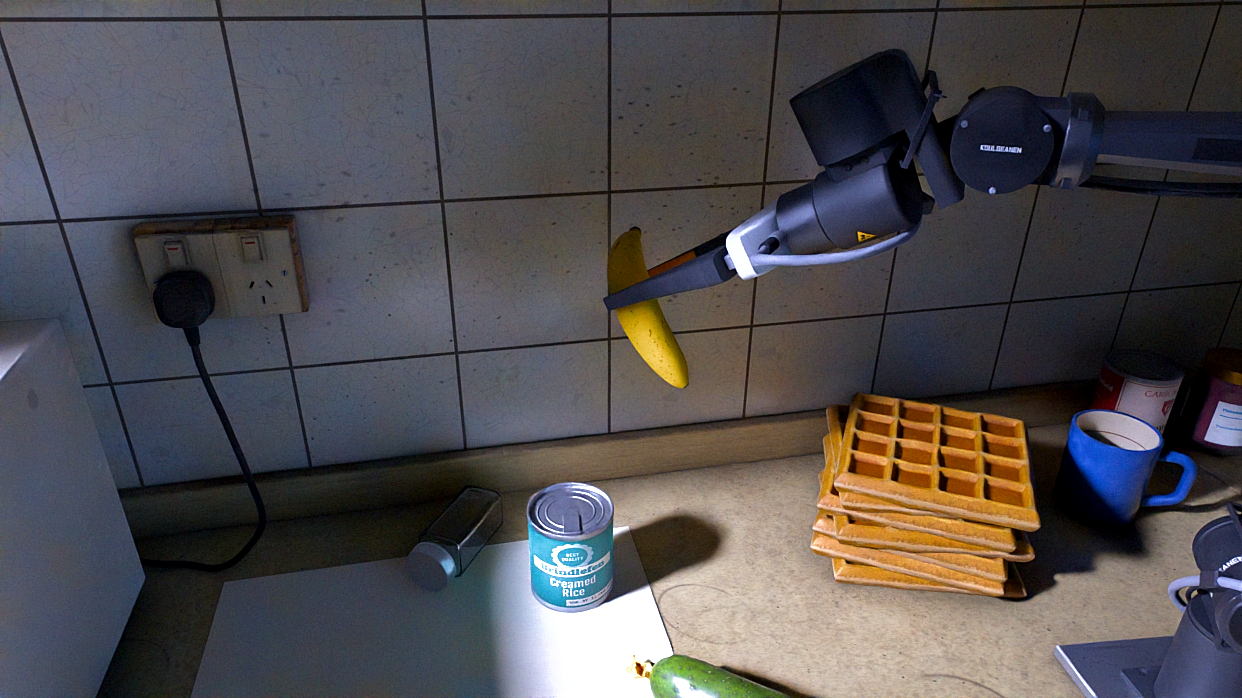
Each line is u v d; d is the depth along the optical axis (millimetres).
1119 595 758
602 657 686
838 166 543
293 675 668
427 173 730
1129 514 836
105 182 678
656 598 748
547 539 697
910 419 830
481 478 868
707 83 748
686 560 792
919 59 781
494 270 783
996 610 739
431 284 776
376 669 674
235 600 741
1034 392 984
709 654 691
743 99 761
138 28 636
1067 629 721
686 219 802
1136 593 760
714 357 880
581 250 793
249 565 782
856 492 735
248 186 703
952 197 525
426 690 656
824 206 554
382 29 671
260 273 708
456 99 707
